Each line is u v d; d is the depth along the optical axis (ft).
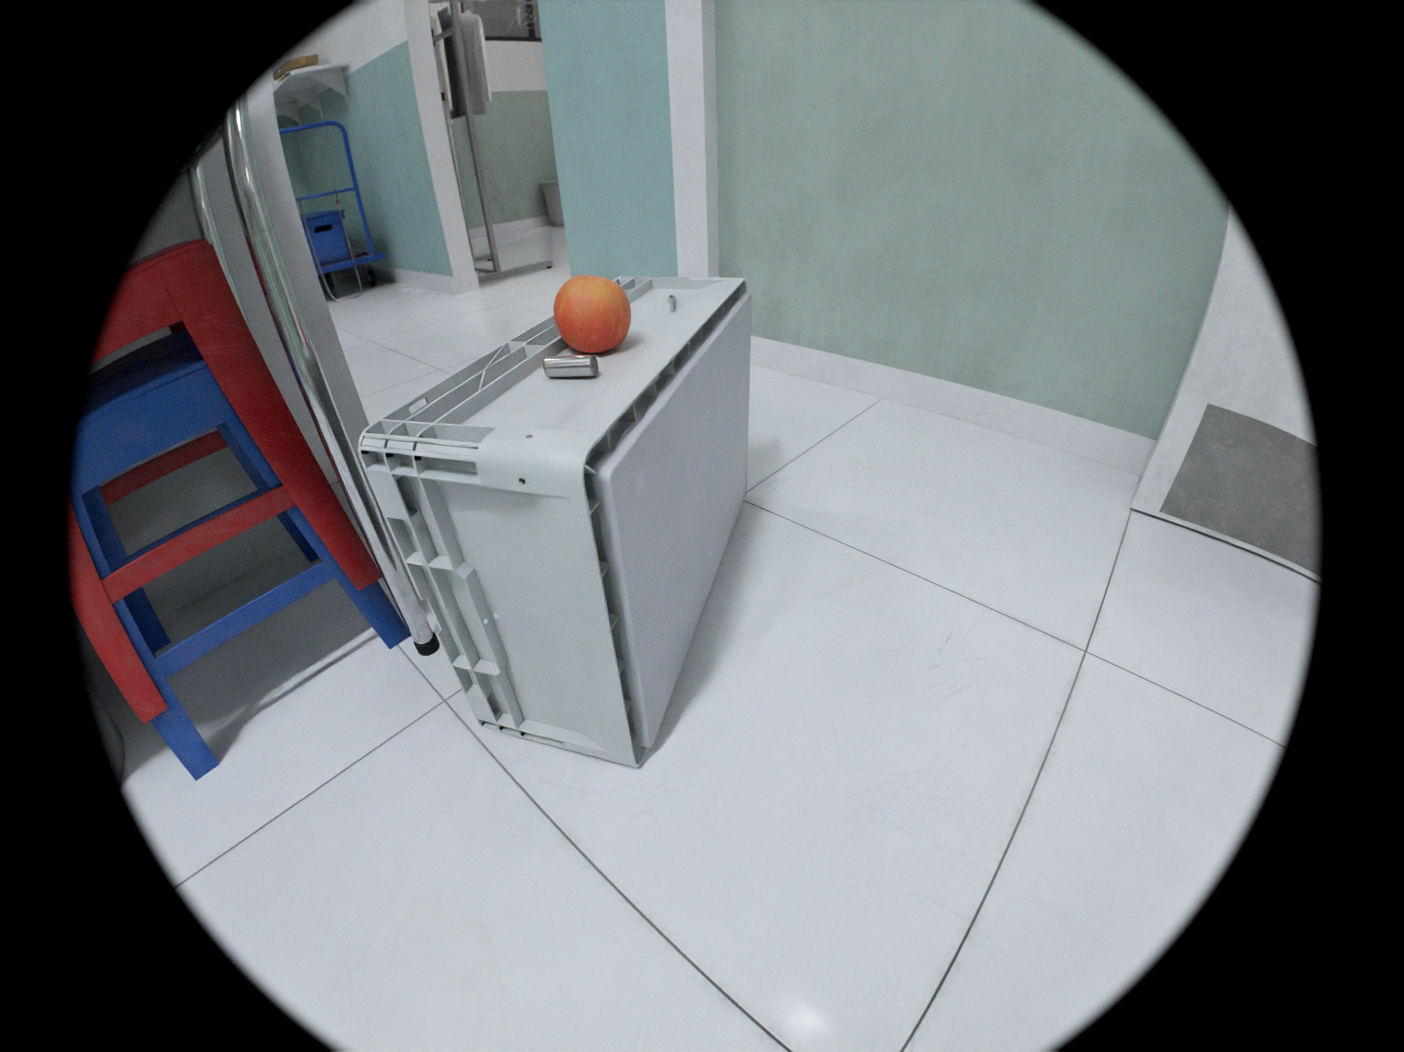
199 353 1.683
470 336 6.631
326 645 2.520
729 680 2.298
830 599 2.669
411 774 1.976
